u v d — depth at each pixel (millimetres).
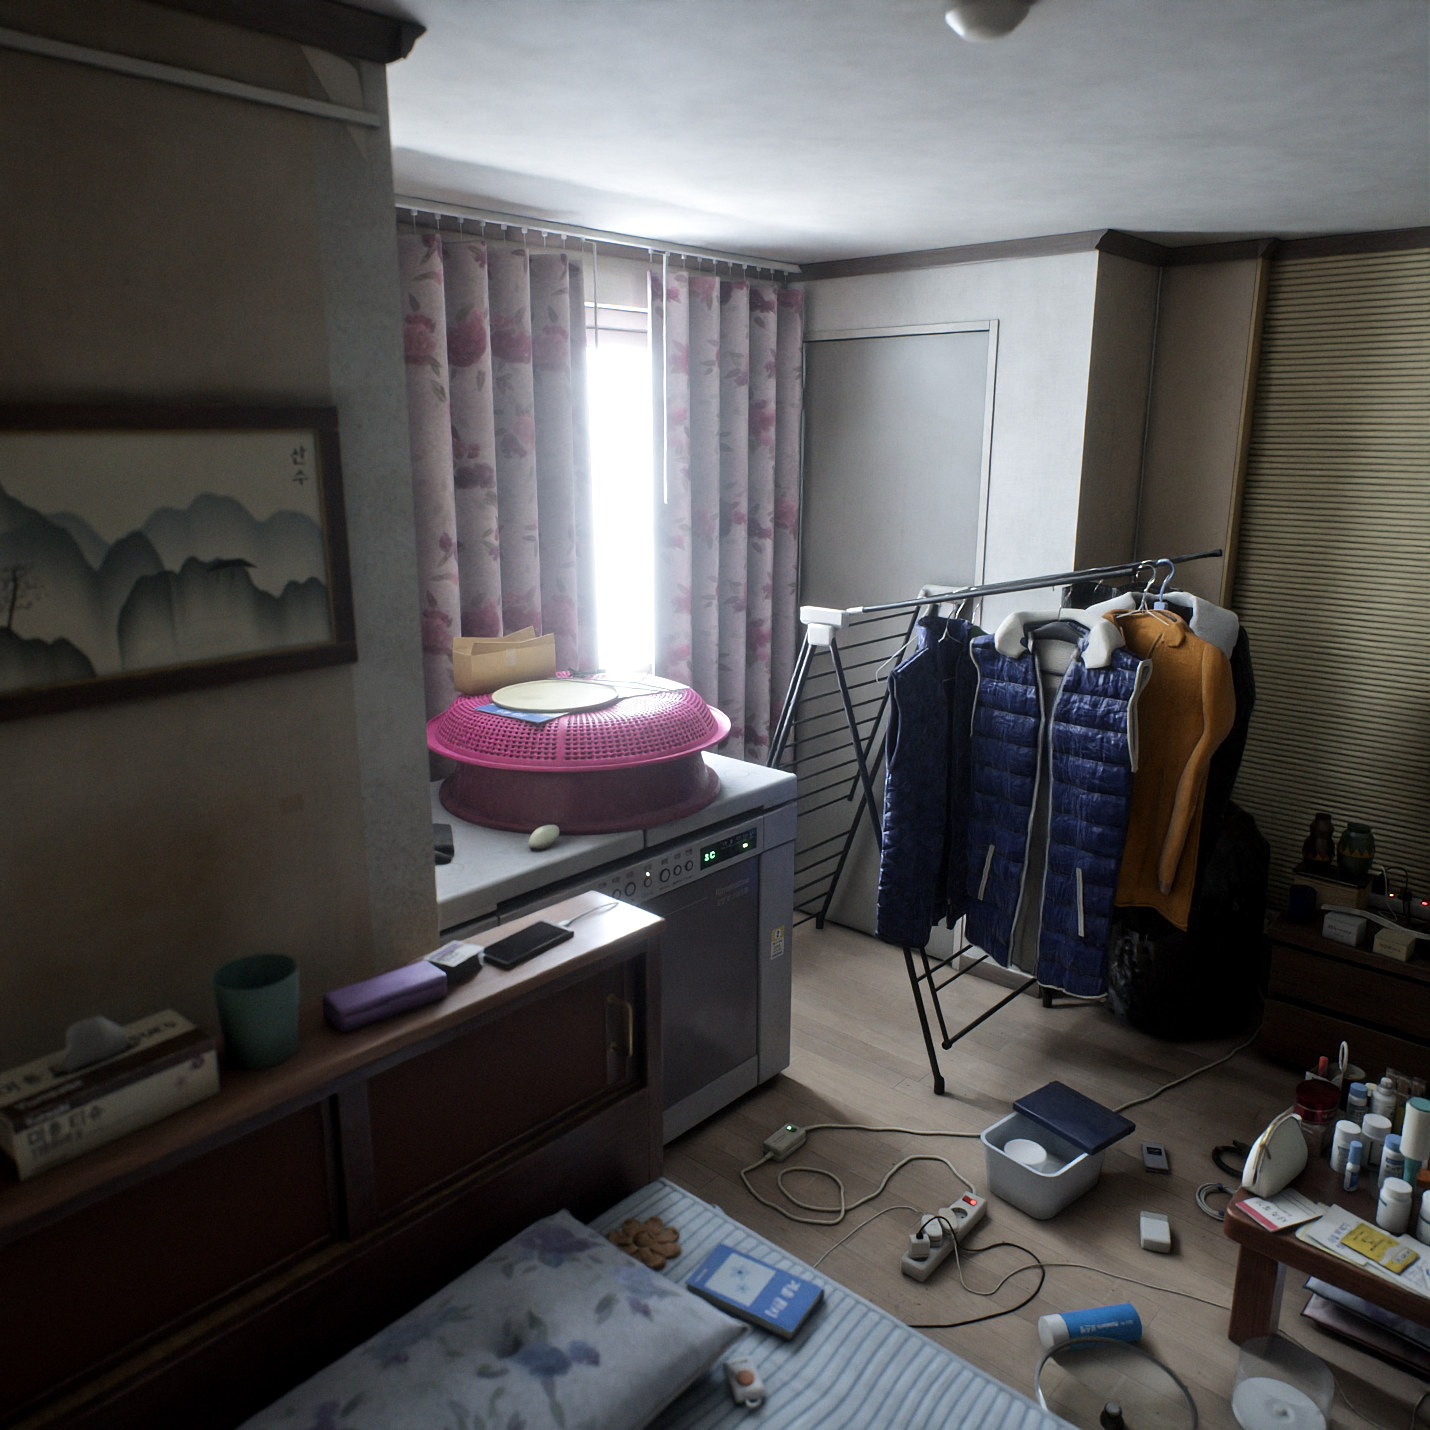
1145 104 1882
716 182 2484
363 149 1534
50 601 1328
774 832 2928
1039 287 3222
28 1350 1272
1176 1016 3364
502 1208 1727
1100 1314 2247
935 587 3557
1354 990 3056
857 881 4060
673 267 3407
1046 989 3570
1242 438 3347
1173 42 1582
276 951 1636
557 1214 1709
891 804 2860
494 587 2974
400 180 2474
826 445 3816
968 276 3361
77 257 1303
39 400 1298
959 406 3460
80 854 1413
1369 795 3352
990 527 3458
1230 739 2967
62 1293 1290
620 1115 1896
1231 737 2965
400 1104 1585
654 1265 1697
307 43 1456
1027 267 3236
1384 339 3123
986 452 3416
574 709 2572
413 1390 1340
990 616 3512
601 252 3185
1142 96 1837
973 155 2233
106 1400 1307
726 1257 1700
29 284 1272
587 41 1586
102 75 1291
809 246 3341
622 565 3649
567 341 3015
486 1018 1640
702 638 3667
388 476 1645
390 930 1778
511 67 1701
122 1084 1291
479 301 2805
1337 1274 2032
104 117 1300
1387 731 3294
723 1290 1635
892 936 2962
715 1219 1811
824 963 3868
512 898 2362
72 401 1323
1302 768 3463
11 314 1263
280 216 1467
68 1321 1301
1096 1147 2627
